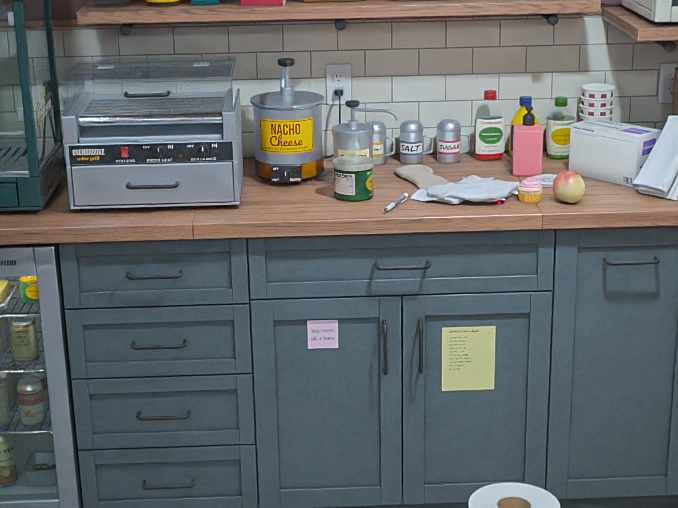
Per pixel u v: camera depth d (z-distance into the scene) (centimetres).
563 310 317.7
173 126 322.8
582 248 313.4
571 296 316.6
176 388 320.4
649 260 311.0
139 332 315.8
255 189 331.8
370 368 321.5
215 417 324.2
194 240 307.9
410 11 327.5
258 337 316.8
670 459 332.6
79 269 309.8
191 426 324.7
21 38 299.0
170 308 313.3
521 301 316.5
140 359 318.2
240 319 315.0
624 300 318.3
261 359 318.7
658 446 332.0
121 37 349.6
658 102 361.2
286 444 327.5
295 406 324.1
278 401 323.4
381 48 353.5
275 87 355.8
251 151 361.5
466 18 351.7
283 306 314.4
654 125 363.8
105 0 329.7
